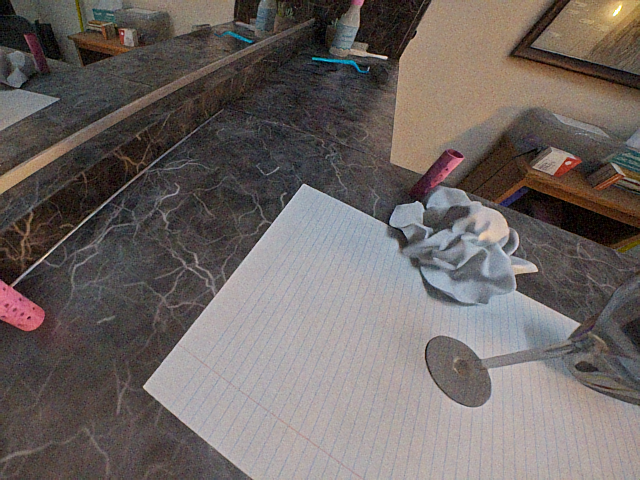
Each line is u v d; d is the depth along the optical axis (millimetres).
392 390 167
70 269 210
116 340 178
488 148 1039
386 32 687
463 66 894
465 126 1027
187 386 163
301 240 243
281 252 233
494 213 205
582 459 144
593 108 790
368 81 559
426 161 1214
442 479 138
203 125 366
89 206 243
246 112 402
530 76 819
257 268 221
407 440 149
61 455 136
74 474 132
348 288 214
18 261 196
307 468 140
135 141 259
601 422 158
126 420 150
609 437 152
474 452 146
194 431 148
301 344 184
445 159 250
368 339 188
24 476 129
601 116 792
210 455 142
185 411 155
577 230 935
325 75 556
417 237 232
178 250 228
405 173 330
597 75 720
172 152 319
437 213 251
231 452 143
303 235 247
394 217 263
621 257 264
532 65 798
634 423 158
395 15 651
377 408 160
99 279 206
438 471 140
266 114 402
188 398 159
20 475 129
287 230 249
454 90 960
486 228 206
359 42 737
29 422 144
